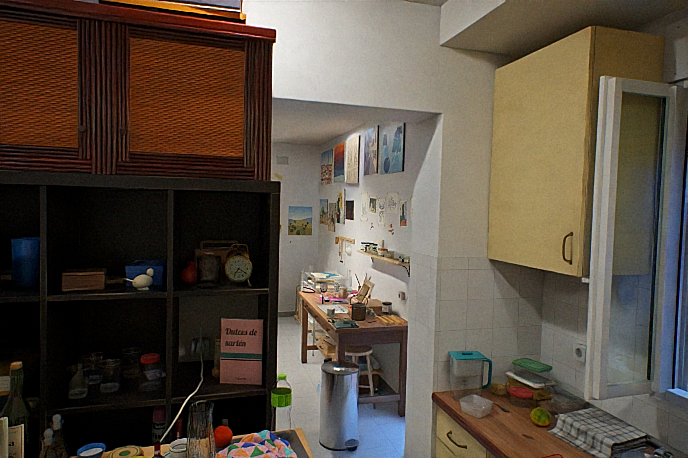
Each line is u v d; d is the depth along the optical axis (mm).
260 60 1553
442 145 2175
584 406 2097
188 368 1806
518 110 2051
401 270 4133
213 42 1509
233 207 1898
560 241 1797
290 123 5335
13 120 1366
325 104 2036
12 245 1522
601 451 1704
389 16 2067
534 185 1943
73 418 1715
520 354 2356
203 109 1519
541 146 1906
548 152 1866
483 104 2226
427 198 2304
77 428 1771
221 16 1552
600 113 1625
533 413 1922
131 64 1449
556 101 1828
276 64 1934
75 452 1752
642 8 1711
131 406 1496
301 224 7219
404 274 4069
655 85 1683
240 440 1436
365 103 2055
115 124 1436
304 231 7238
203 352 1849
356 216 5421
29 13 1360
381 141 4605
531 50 2177
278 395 1418
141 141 1468
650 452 1736
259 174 1570
